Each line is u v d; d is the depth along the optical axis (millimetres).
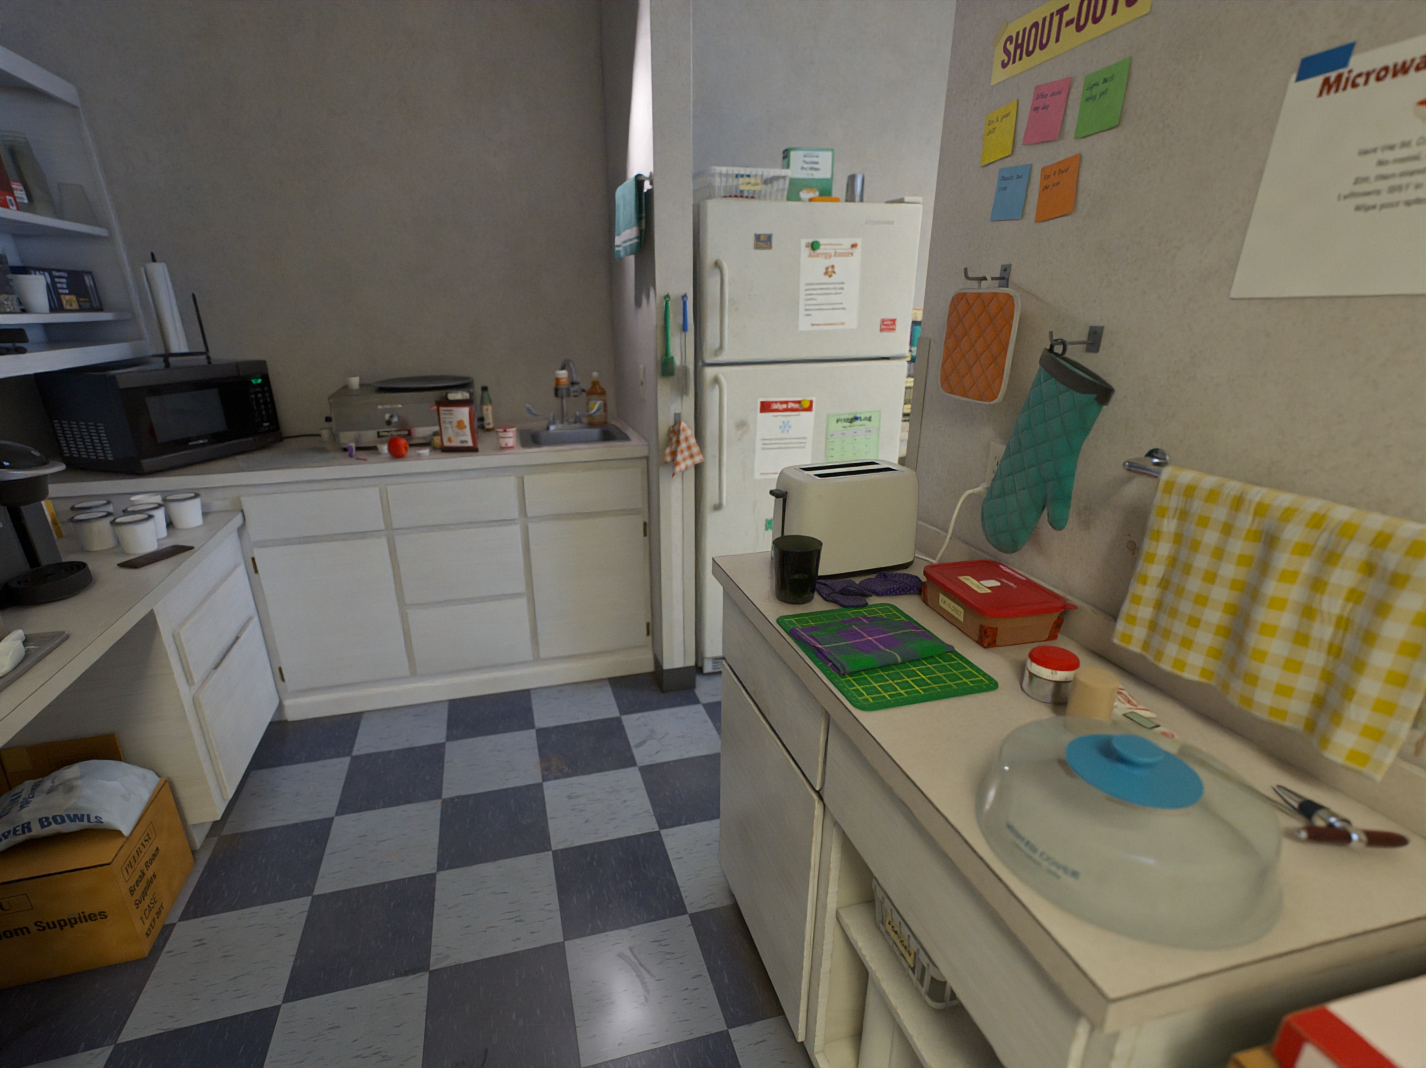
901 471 1331
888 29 2818
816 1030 1249
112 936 1591
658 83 1986
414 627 2533
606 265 2860
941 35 2876
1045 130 1067
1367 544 670
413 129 2537
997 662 1032
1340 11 712
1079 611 1075
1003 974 684
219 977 1577
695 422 2494
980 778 786
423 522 2412
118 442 2123
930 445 1436
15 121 2259
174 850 1802
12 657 1269
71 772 1635
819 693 1007
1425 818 692
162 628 1733
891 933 1069
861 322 2408
